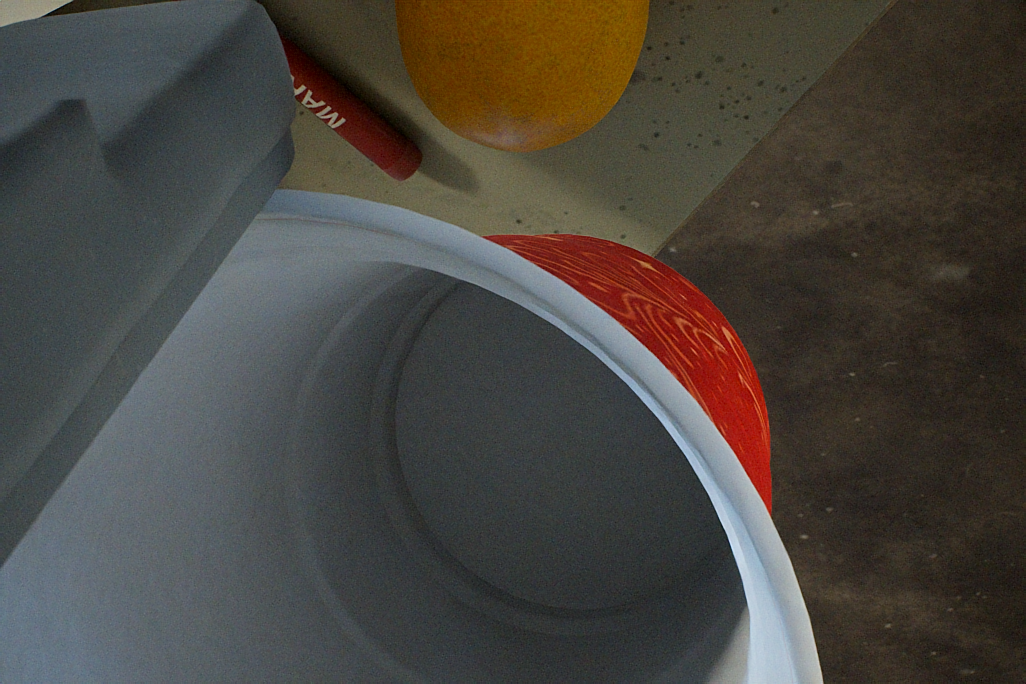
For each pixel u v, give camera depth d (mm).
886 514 2220
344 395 235
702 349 194
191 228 112
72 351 93
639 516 246
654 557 246
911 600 2338
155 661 191
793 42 601
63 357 92
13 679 171
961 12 1696
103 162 101
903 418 2096
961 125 1789
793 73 610
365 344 234
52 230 93
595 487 247
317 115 622
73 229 95
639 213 659
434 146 644
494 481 250
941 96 1766
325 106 617
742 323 2006
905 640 2401
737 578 217
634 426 245
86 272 96
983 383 2045
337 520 234
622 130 633
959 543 2249
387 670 224
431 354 249
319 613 223
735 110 623
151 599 193
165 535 196
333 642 221
